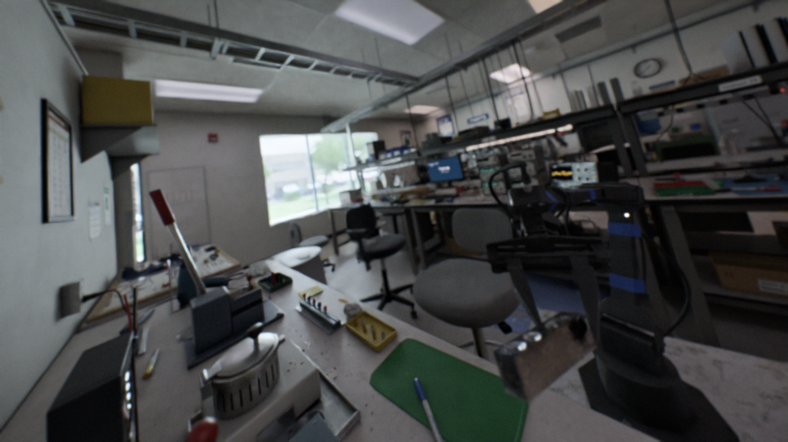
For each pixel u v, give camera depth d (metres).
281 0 1.875
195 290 1.048
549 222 0.373
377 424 0.393
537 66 4.748
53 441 0.268
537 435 0.338
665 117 3.871
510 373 0.226
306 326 0.702
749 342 1.200
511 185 2.033
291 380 0.444
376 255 1.901
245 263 3.837
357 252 2.024
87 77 1.263
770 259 1.294
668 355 0.557
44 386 0.653
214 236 3.640
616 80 1.850
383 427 0.386
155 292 1.182
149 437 0.446
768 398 0.443
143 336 0.811
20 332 0.629
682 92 1.440
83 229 1.157
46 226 0.805
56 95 0.960
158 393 0.550
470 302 0.890
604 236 2.249
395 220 2.363
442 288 1.024
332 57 2.202
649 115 1.706
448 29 2.760
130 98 1.359
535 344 0.230
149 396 0.546
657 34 3.886
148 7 1.712
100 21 1.341
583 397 0.503
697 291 1.184
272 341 0.467
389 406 0.419
